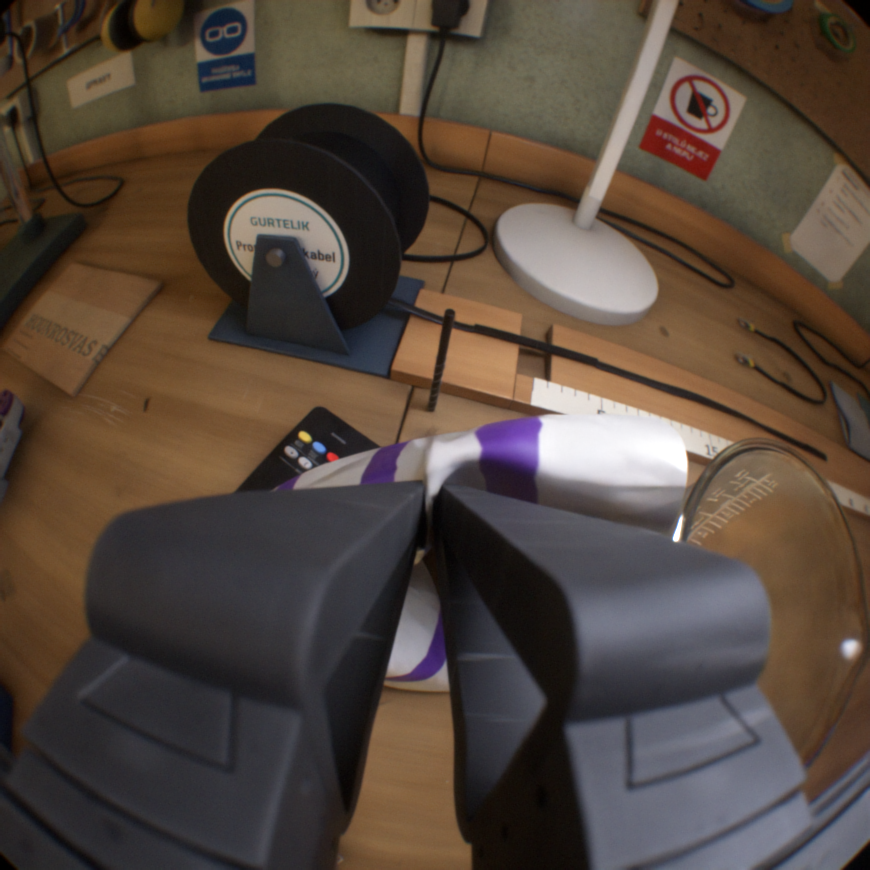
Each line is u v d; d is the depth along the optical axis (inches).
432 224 14.04
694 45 8.31
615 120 9.65
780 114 8.87
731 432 10.42
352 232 7.27
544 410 9.94
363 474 4.94
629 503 3.15
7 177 7.54
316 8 10.51
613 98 12.60
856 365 16.06
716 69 8.85
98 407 8.87
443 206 14.84
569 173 15.84
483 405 10.27
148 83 13.17
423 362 10.10
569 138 15.26
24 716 4.23
